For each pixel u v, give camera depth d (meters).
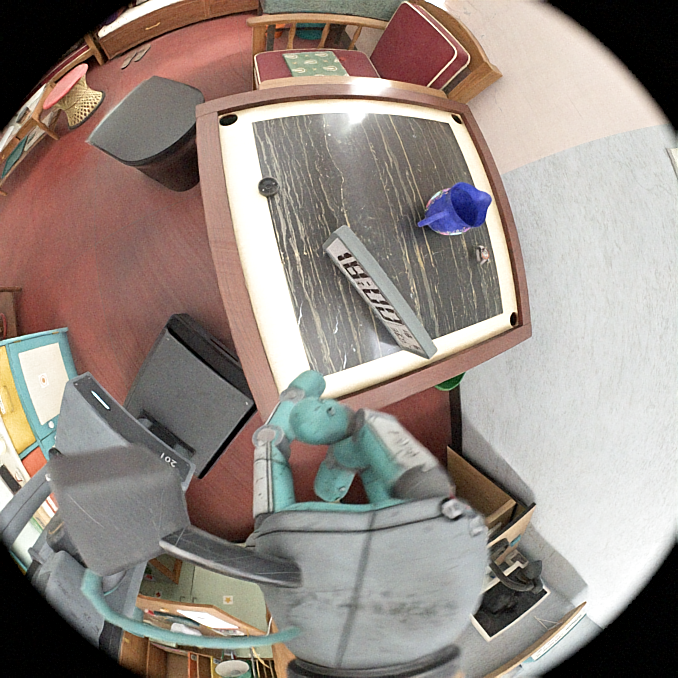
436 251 0.517
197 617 0.356
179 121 0.432
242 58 0.730
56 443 0.232
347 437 0.112
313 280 0.463
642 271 0.239
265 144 0.396
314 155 0.424
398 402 1.240
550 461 0.639
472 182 0.520
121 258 0.815
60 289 0.707
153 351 0.709
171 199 0.841
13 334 0.509
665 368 0.195
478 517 0.066
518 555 0.687
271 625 0.521
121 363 0.877
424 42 0.341
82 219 0.694
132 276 0.846
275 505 0.087
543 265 0.570
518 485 0.823
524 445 0.789
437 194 0.423
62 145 0.467
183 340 0.725
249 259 0.429
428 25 0.273
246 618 0.545
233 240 0.400
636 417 0.286
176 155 0.529
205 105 0.324
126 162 0.419
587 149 0.251
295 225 0.440
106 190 0.714
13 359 0.328
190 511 1.044
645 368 0.265
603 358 0.414
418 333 0.403
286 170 0.417
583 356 0.489
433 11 0.230
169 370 0.723
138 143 0.406
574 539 0.418
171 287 0.908
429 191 0.494
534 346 0.689
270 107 0.379
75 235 0.695
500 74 0.298
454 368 0.548
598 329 0.422
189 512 1.043
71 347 0.772
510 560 0.689
